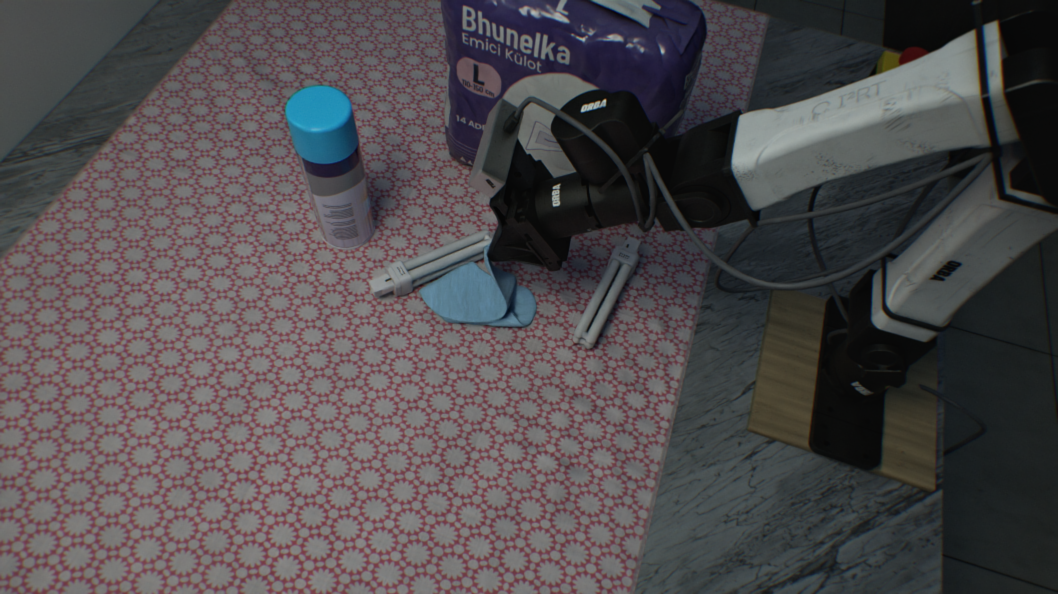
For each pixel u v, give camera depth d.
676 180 0.572
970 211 0.535
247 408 0.727
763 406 0.763
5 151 0.862
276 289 0.800
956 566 1.527
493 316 0.788
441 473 0.708
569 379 0.772
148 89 0.940
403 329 0.787
